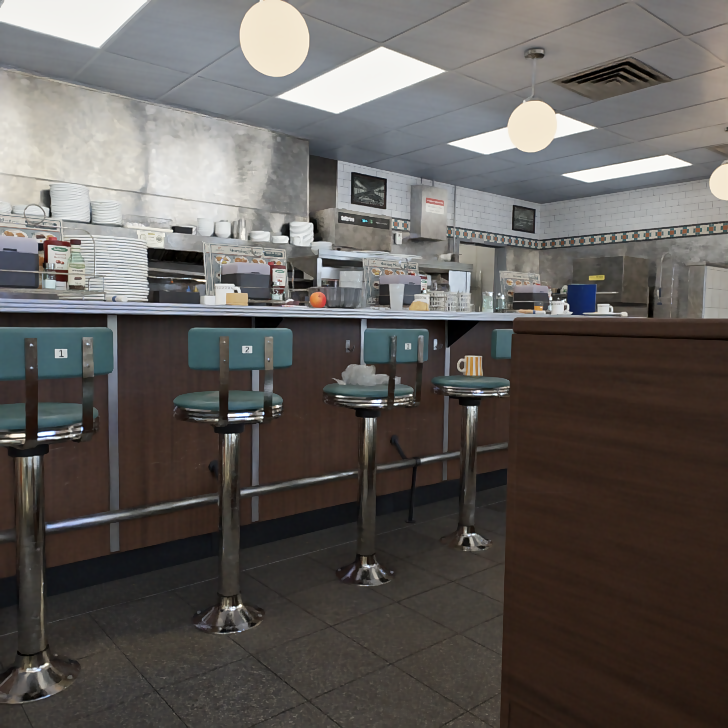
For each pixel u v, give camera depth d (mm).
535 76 4404
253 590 2464
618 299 7514
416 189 7412
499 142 6039
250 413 2033
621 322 982
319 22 3650
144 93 4854
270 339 2002
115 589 2453
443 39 3847
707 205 7396
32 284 2112
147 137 5040
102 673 1876
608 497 1010
